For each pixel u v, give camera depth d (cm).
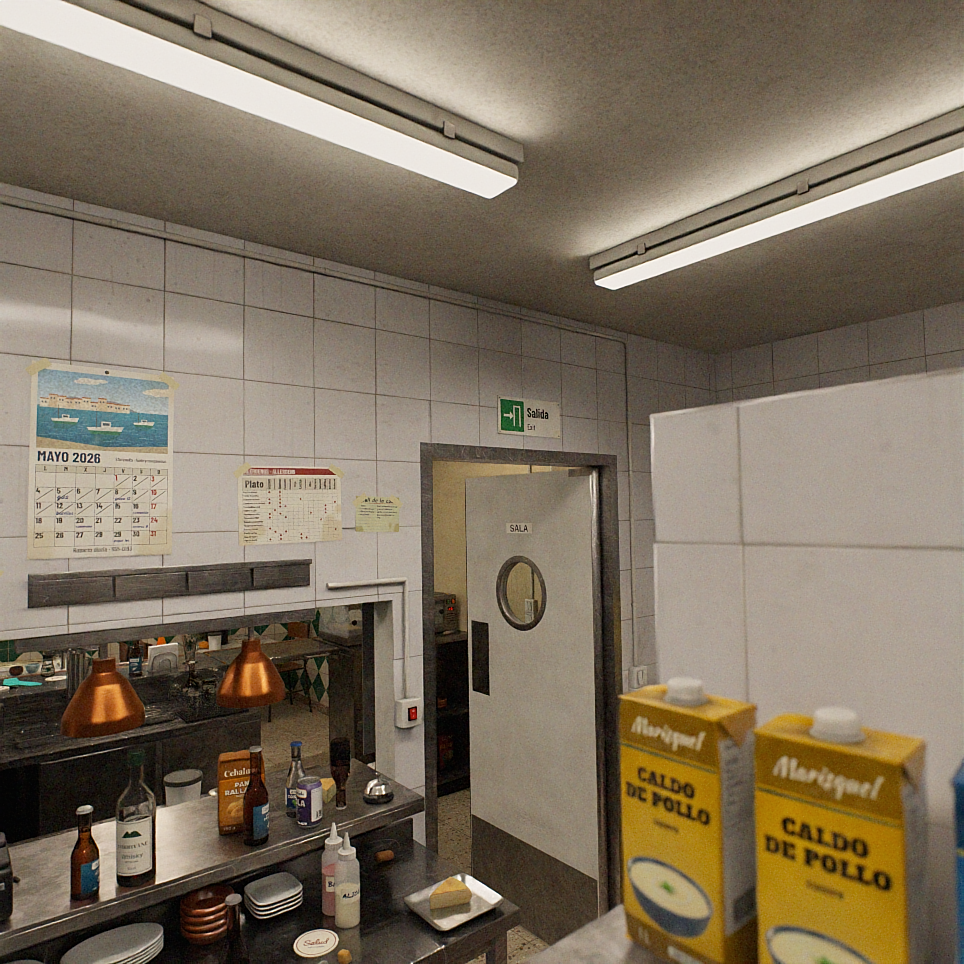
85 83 114.0
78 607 152.4
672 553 66.3
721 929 47.0
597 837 265.8
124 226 160.4
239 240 179.8
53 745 285.4
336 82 110.0
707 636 63.2
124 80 113.5
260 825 162.3
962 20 102.2
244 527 177.0
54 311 152.1
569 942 53.0
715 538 62.7
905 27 103.8
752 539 59.8
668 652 66.5
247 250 179.2
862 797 40.0
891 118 128.5
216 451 173.6
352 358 199.7
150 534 162.5
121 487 159.0
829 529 54.7
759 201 156.1
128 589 157.5
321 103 108.8
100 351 157.7
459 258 196.7
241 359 178.7
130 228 161.2
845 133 133.6
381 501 203.5
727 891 47.4
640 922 52.2
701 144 137.2
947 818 47.8
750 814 49.7
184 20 95.1
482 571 324.2
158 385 165.3
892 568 50.9
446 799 439.9
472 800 327.6
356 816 177.6
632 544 274.5
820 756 41.9
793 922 42.7
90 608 153.9
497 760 313.6
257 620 178.5
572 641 278.0
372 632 222.2
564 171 147.5
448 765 462.7
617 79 116.1
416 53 108.6
